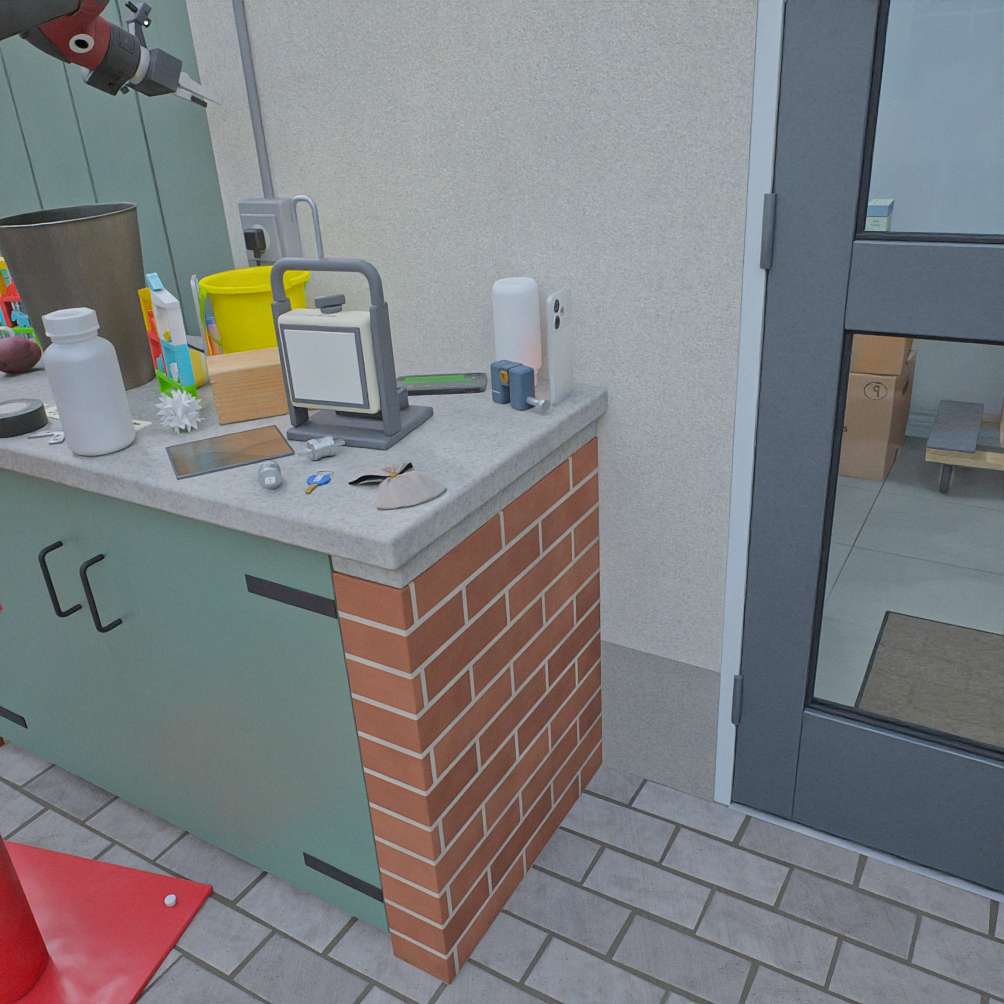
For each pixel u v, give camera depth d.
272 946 1.469
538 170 1.375
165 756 1.571
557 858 1.602
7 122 1.976
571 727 1.632
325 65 1.494
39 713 1.772
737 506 1.433
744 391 1.350
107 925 1.512
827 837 1.607
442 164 1.456
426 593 1.133
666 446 1.452
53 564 1.501
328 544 1.070
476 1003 1.360
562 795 1.652
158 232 1.870
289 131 1.586
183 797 1.598
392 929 1.407
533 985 1.381
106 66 1.450
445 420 1.357
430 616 1.150
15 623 1.666
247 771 1.446
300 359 1.245
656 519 1.517
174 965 1.449
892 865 1.546
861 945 1.413
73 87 1.833
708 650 1.570
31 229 1.402
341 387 1.238
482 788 1.364
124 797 1.725
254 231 1.626
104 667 1.555
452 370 1.587
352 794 1.316
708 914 1.477
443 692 1.213
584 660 1.630
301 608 1.200
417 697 1.158
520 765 1.469
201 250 1.832
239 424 1.394
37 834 1.728
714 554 1.486
